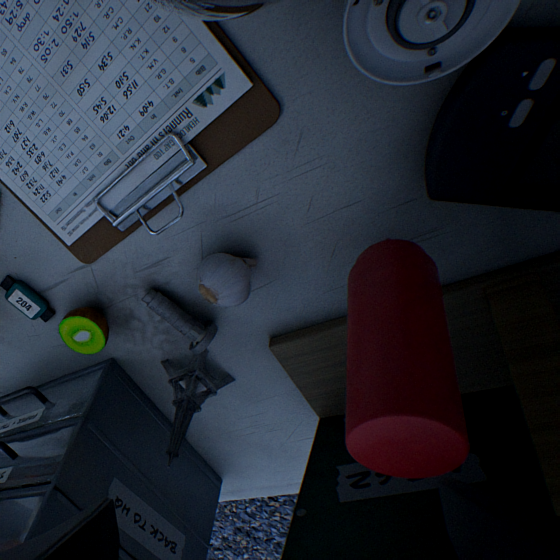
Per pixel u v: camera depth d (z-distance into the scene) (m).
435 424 0.240
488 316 0.384
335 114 0.346
